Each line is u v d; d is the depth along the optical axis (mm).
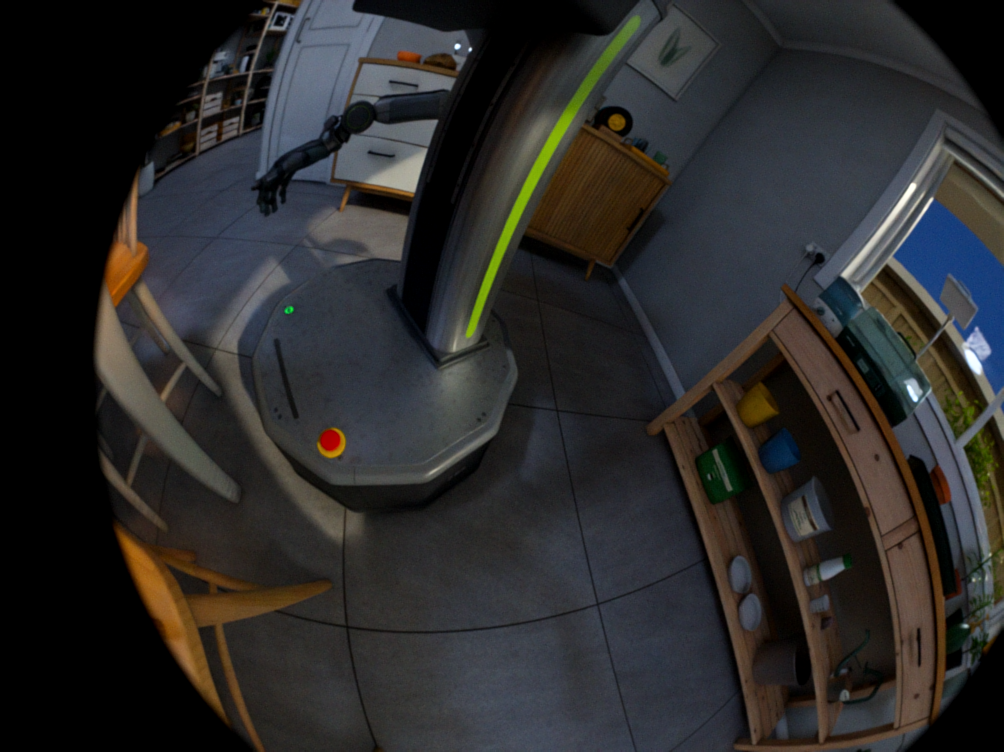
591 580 612
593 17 94
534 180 309
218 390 282
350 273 475
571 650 462
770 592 728
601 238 1448
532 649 431
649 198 1289
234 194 467
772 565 768
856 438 441
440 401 442
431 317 443
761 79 840
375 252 897
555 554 617
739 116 1060
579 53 166
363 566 371
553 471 772
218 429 260
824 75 461
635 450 998
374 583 363
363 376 381
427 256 391
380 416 364
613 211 1326
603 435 963
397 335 466
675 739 317
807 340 595
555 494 729
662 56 841
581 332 1294
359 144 684
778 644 482
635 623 572
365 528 421
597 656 472
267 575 211
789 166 844
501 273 428
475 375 516
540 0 76
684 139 1324
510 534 596
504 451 731
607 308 1604
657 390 1334
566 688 386
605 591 606
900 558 244
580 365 1137
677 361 1428
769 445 693
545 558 598
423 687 265
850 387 474
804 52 478
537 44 161
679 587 706
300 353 321
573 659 447
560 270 1611
